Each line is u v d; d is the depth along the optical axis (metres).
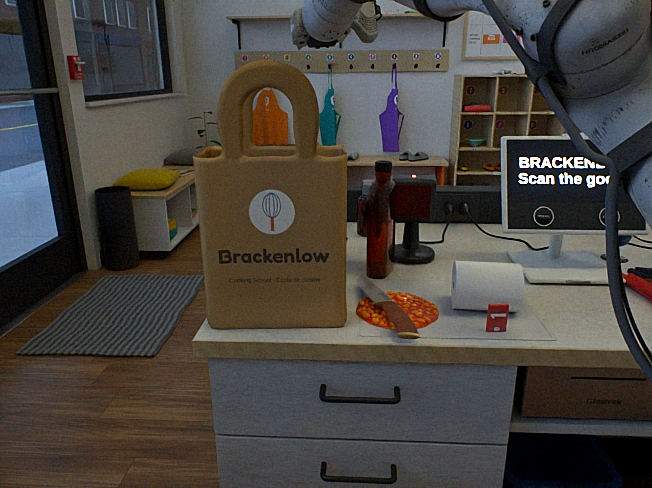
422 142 4.805
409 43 4.539
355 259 1.073
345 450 0.816
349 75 4.655
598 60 0.388
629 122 0.398
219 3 4.529
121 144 3.457
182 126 4.654
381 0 4.443
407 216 1.028
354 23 0.777
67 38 2.801
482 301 0.800
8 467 1.572
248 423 0.811
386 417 0.792
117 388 1.963
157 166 4.083
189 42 4.648
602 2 0.368
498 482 0.818
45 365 2.122
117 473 1.545
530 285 0.936
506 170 0.957
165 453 1.625
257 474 0.842
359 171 4.927
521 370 0.806
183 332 2.384
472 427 0.788
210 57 4.678
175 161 4.176
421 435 0.799
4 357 2.185
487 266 0.809
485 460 0.806
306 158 0.703
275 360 0.772
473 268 0.808
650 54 0.411
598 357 0.726
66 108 2.858
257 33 4.589
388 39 4.539
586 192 0.944
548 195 0.947
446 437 0.797
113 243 3.079
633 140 0.370
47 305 2.674
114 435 1.708
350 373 0.771
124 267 3.137
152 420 1.780
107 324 2.452
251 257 0.748
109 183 3.296
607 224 0.380
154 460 1.596
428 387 0.771
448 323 0.794
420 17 4.370
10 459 1.605
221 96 0.676
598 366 0.730
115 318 2.512
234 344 0.755
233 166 0.706
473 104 4.514
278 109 4.756
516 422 0.805
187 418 1.789
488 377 0.759
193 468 1.562
